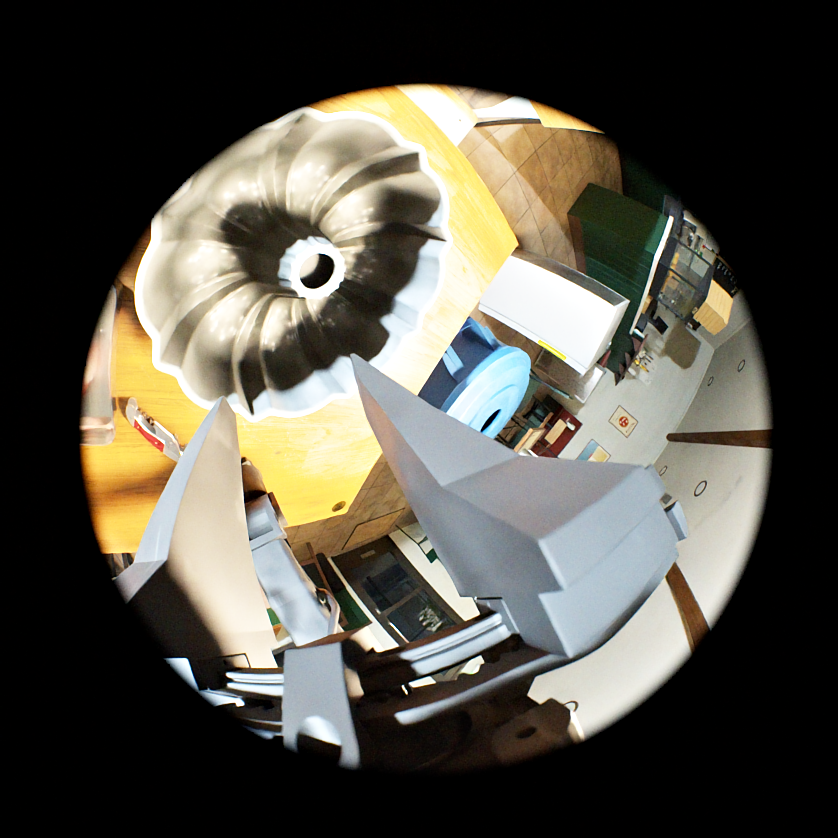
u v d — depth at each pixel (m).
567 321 1.175
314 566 2.087
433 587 3.355
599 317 1.011
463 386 0.719
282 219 0.144
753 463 0.860
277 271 0.137
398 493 2.930
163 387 0.163
